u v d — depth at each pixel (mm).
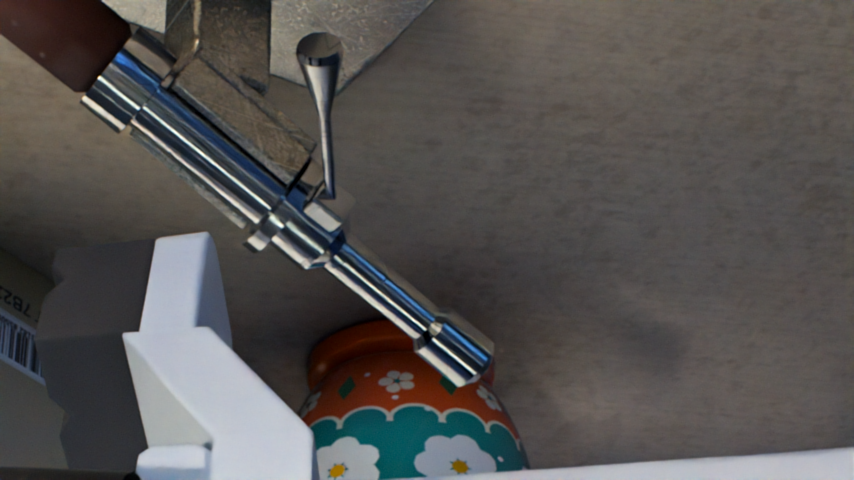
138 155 493
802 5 431
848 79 457
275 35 429
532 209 516
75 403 159
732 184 502
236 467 136
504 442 554
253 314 572
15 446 519
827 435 646
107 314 156
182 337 151
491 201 512
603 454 662
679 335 581
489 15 438
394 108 473
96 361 156
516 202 513
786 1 430
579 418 636
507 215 519
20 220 523
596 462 668
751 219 518
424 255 539
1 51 452
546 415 634
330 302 565
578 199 511
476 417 551
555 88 464
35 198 513
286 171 385
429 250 536
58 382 158
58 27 374
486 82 462
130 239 532
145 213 520
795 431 643
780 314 568
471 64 456
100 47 376
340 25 425
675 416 633
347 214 389
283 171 385
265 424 139
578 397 621
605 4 433
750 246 531
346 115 476
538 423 639
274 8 420
